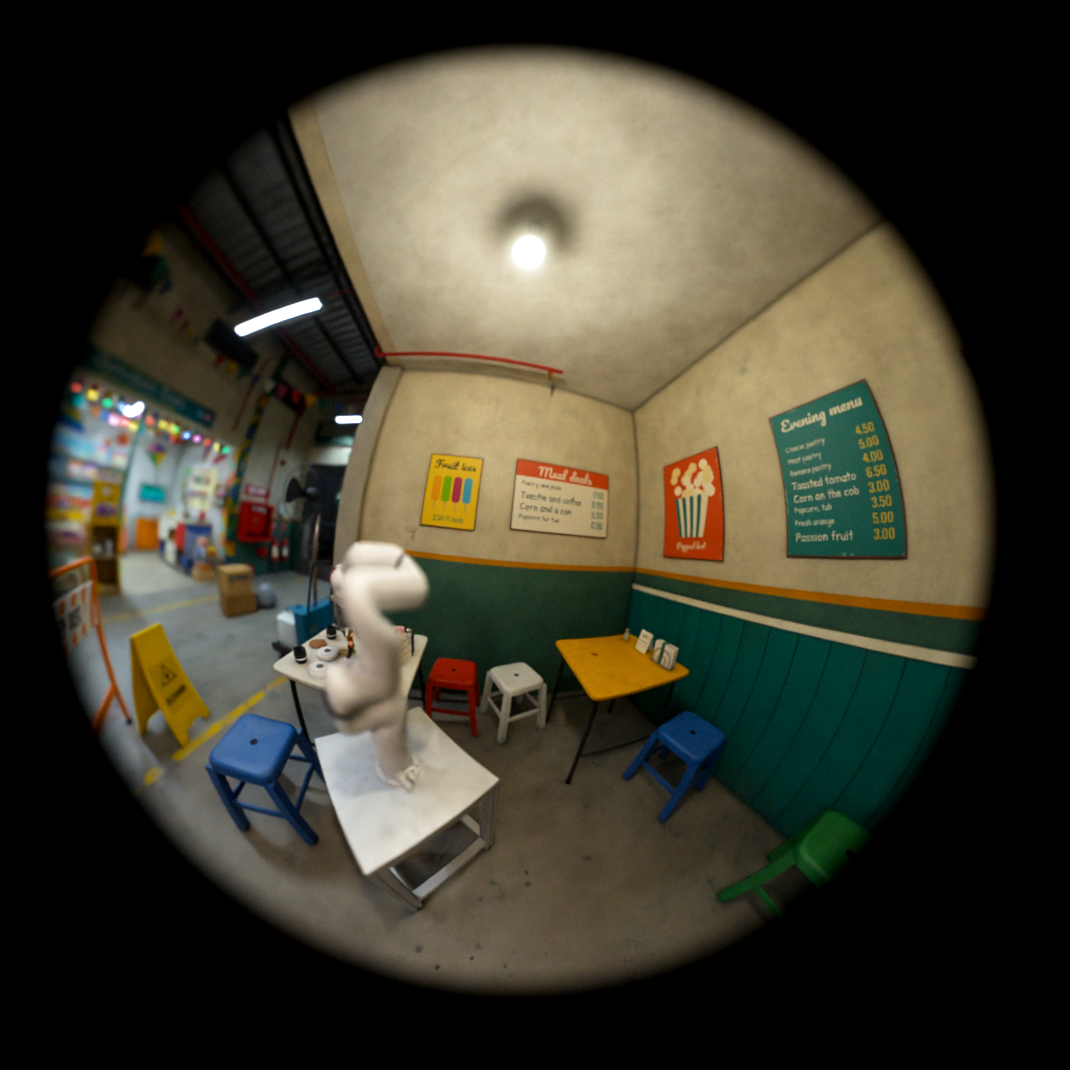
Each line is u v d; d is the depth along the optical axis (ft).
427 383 4.963
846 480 0.817
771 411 1.859
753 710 1.415
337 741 0.955
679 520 4.181
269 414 6.662
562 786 1.948
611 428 5.880
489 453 5.136
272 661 2.781
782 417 1.667
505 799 1.681
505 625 4.883
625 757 2.426
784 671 1.244
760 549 2.200
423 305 2.830
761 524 2.221
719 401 2.928
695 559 3.596
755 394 2.089
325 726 2.037
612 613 5.424
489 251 1.816
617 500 5.696
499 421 5.247
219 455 4.733
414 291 2.450
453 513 4.837
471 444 5.071
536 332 3.683
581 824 1.183
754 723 1.283
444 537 4.797
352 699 0.727
